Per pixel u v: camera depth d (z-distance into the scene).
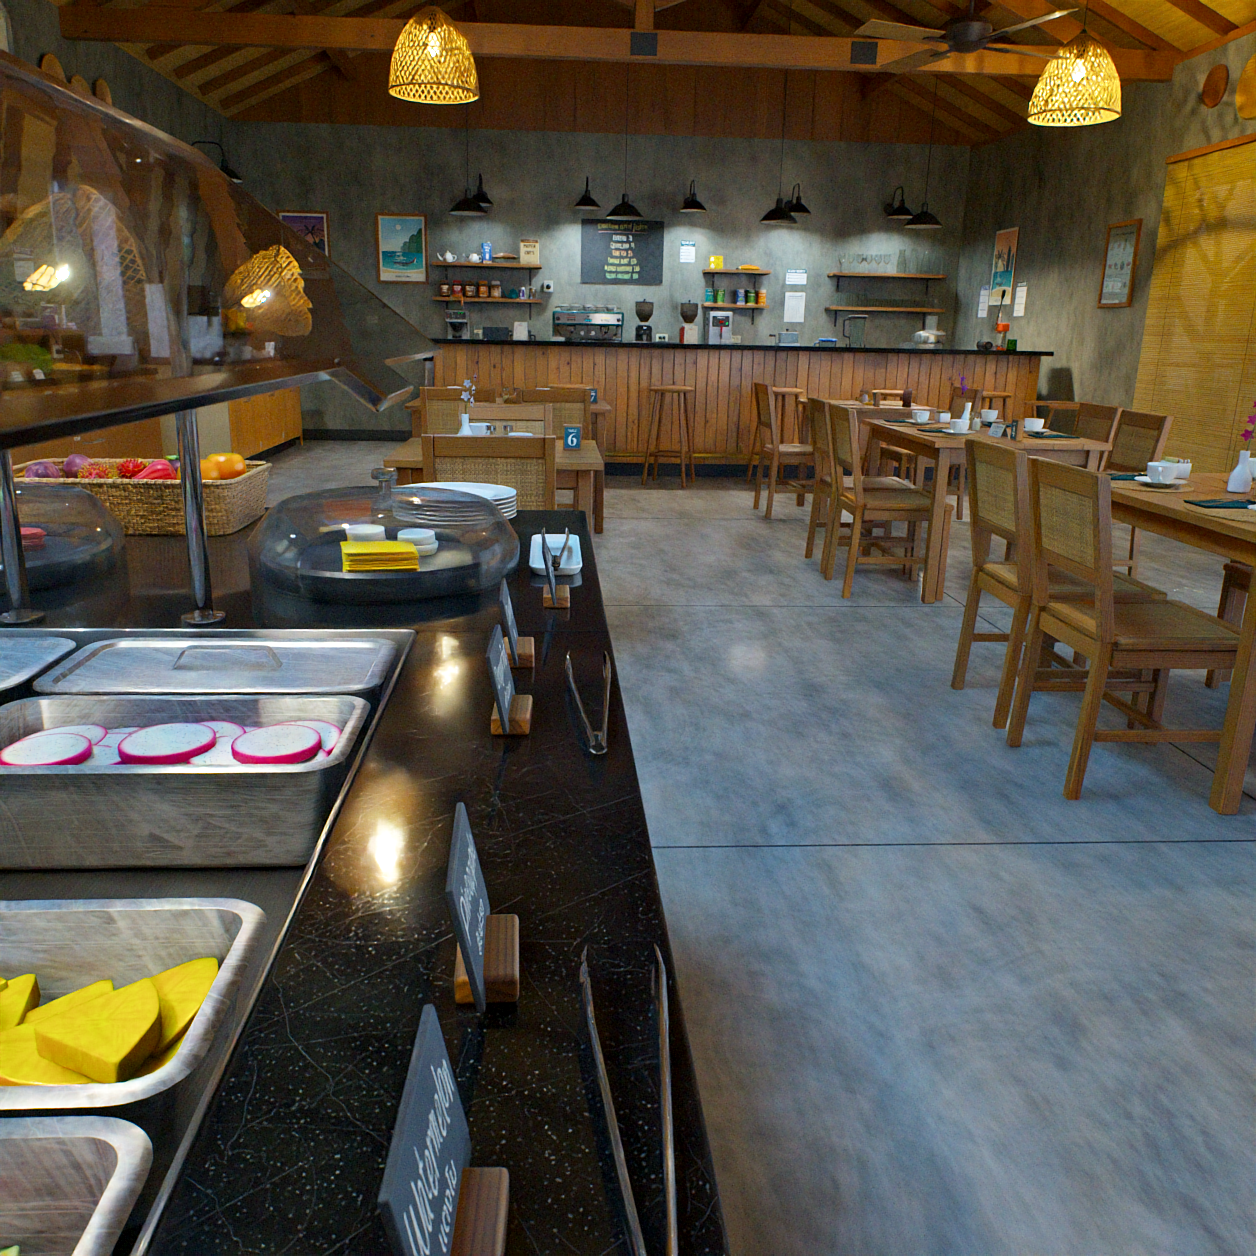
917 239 11.062
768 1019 1.895
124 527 1.659
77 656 1.070
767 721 3.354
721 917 2.223
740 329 11.194
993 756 3.113
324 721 0.964
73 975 0.619
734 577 5.326
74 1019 0.540
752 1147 1.596
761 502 7.721
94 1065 0.516
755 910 2.253
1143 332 7.674
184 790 0.827
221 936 0.621
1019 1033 1.872
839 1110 1.676
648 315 10.742
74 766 0.811
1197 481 3.469
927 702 3.561
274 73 9.748
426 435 3.208
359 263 10.776
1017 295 9.736
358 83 10.331
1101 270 8.262
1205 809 2.789
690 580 5.241
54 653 1.078
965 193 10.968
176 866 0.856
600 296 11.013
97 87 7.367
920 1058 1.801
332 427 11.198
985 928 2.203
